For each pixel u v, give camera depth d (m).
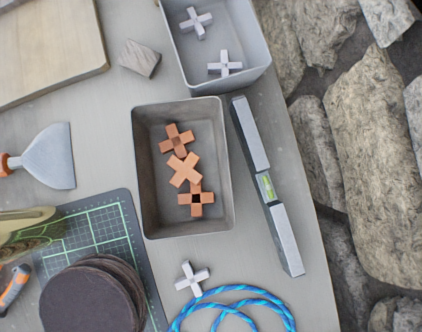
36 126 0.338
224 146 0.274
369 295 0.431
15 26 0.326
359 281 0.432
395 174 0.274
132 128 0.270
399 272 0.299
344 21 0.302
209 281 0.331
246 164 0.337
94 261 0.283
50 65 0.323
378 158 0.292
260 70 0.281
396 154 0.271
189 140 0.320
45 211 0.300
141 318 0.289
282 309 0.324
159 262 0.332
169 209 0.333
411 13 0.191
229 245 0.333
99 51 0.324
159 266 0.332
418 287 0.269
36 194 0.334
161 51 0.343
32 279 0.330
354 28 0.308
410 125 0.231
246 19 0.295
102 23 0.344
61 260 0.329
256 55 0.304
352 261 0.439
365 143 0.317
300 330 0.329
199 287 0.319
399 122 0.268
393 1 0.202
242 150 0.335
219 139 0.301
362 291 0.433
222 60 0.324
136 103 0.340
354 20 0.302
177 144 0.320
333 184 0.455
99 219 0.331
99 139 0.338
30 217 0.264
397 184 0.275
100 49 0.324
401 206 0.276
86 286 0.260
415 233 0.267
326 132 0.450
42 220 0.281
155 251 0.332
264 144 0.339
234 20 0.331
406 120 0.268
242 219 0.335
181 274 0.331
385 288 0.390
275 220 0.290
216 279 0.331
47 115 0.339
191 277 0.318
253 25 0.283
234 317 0.330
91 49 0.324
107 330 0.259
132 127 0.270
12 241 0.223
